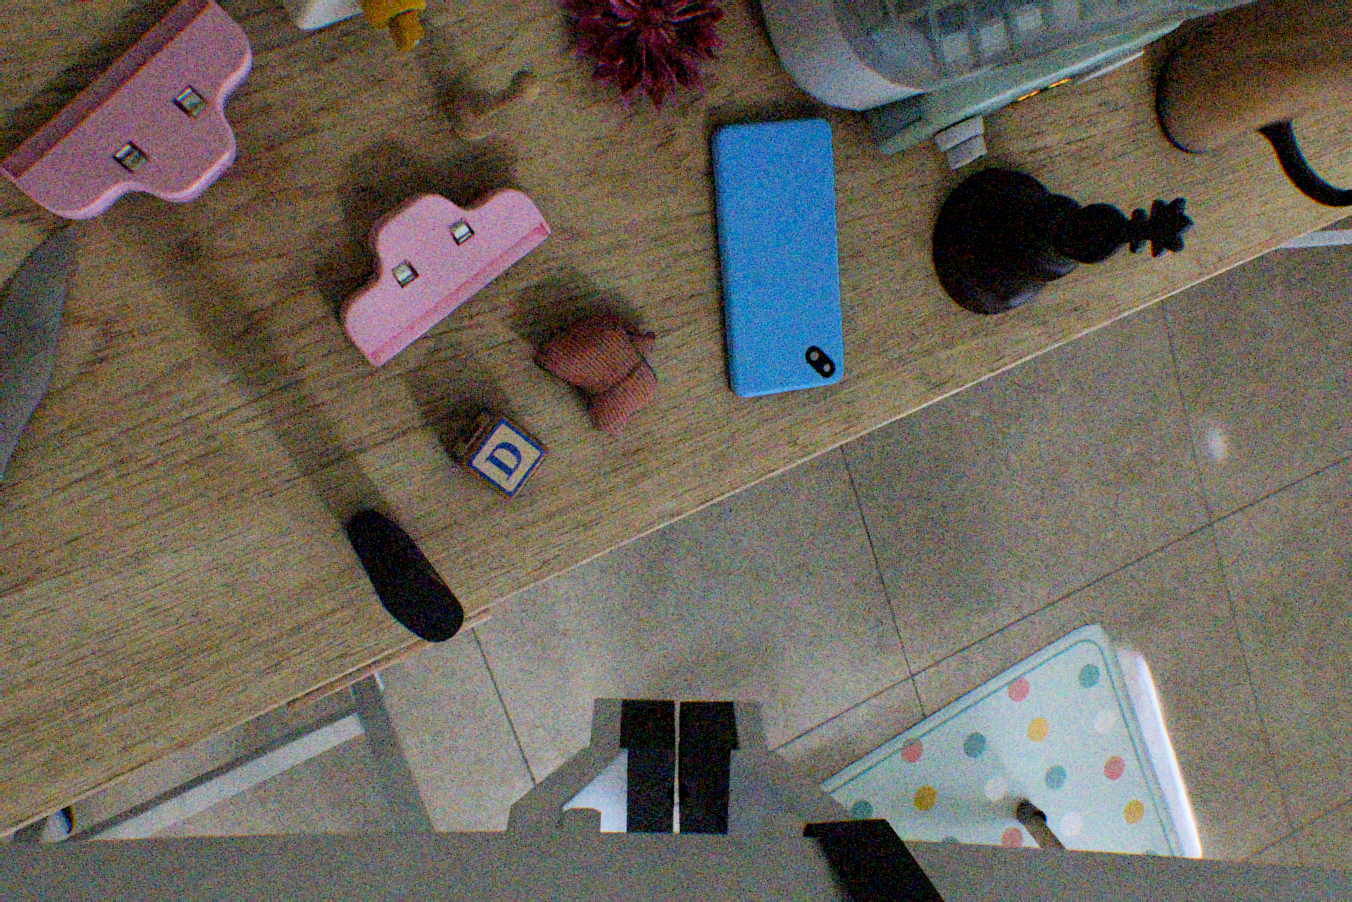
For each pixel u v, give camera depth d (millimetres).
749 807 183
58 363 510
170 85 496
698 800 189
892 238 654
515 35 560
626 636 1563
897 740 1755
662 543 1563
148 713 544
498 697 1507
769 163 609
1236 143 731
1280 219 753
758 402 638
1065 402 1780
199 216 521
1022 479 1773
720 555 1599
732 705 198
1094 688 1880
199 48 499
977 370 689
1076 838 1909
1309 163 753
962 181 665
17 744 527
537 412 591
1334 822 2110
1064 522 1814
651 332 597
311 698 799
